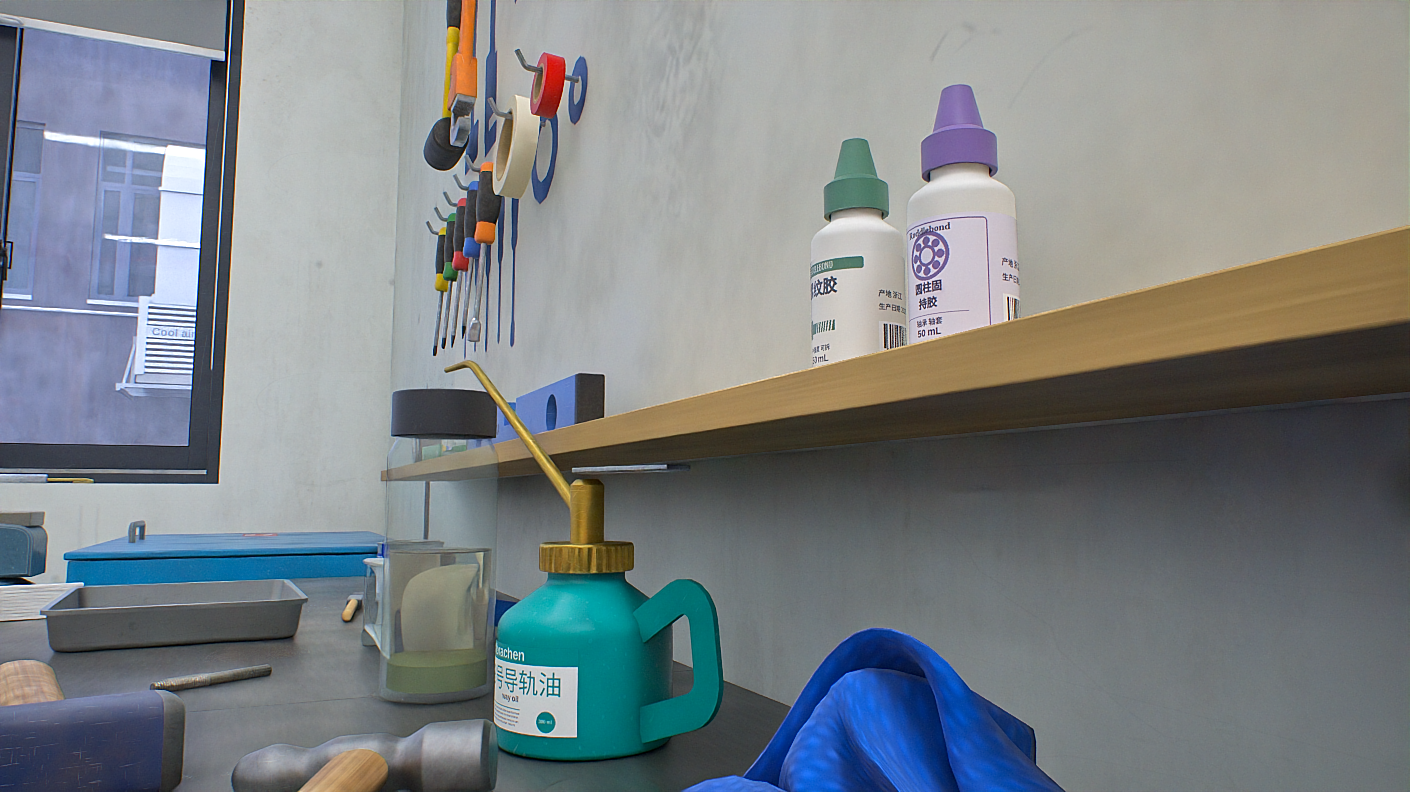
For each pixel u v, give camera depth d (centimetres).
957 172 34.0
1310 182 28.3
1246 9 30.4
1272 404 28.9
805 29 56.3
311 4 261.5
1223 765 32.1
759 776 28.3
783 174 57.9
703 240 68.4
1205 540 33.1
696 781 42.0
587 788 41.1
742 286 62.3
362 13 267.0
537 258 111.6
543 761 45.3
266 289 249.4
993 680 42.3
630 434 48.1
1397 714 27.3
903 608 48.5
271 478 245.3
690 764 44.7
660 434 44.4
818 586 56.0
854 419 34.1
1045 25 38.5
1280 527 30.7
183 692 61.6
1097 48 35.9
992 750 24.1
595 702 45.3
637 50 83.1
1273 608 30.8
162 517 234.4
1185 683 33.6
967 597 44.1
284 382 248.9
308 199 256.0
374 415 257.2
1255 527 31.5
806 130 55.6
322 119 259.6
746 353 61.4
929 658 24.9
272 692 61.6
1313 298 16.8
